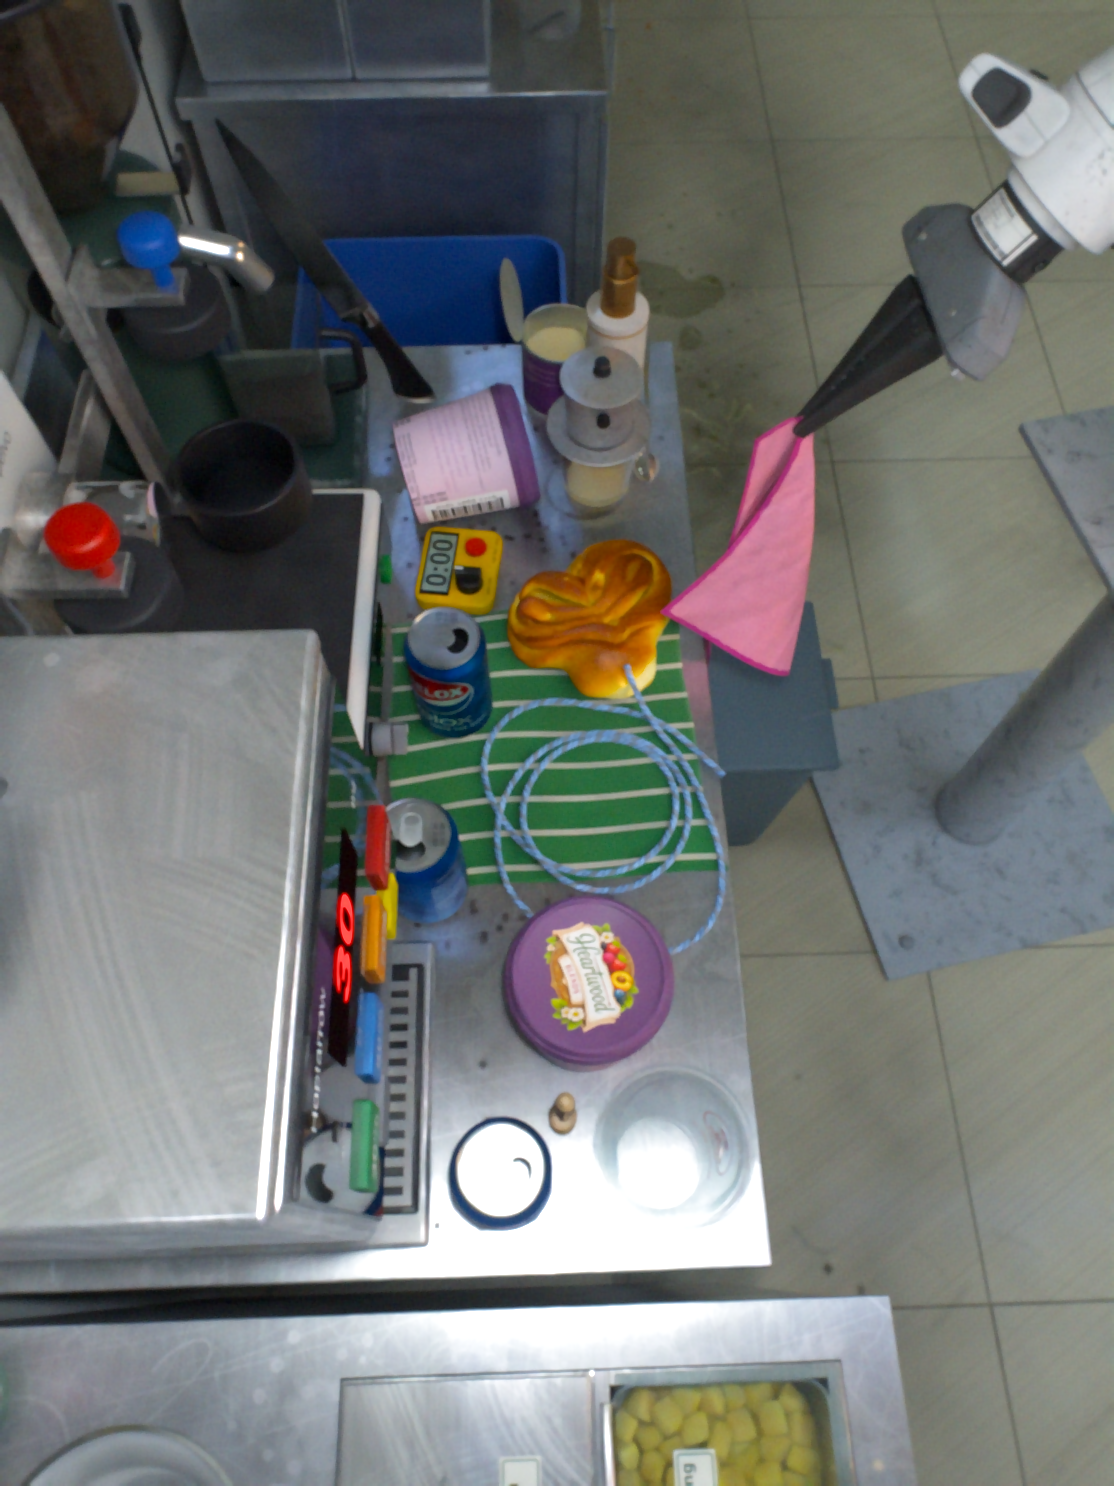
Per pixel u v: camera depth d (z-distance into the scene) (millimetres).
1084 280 2376
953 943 1691
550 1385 690
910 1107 1592
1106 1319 1469
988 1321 1468
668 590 929
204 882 358
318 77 1390
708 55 2735
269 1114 325
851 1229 1519
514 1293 1098
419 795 878
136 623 539
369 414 1063
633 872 849
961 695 1890
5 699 388
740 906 1730
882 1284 1488
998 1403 1425
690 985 810
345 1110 415
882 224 2453
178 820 368
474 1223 737
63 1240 354
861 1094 1601
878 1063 1621
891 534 2062
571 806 875
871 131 2601
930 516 2082
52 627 594
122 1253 594
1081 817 1787
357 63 1375
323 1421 685
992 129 600
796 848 1775
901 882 1736
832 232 2440
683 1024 797
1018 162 596
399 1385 690
